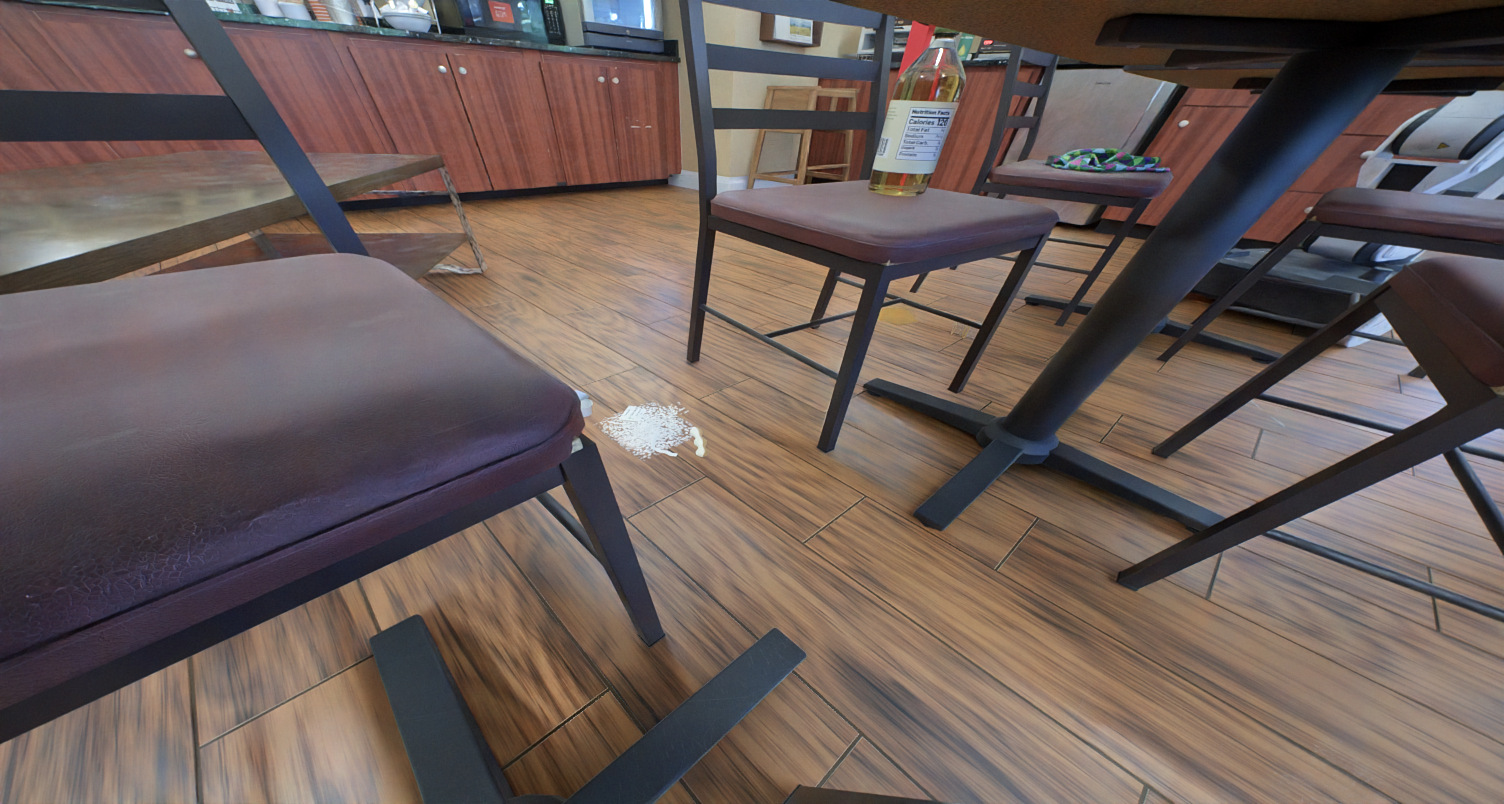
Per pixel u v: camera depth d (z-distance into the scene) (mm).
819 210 614
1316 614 571
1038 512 703
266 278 335
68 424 186
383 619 530
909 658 510
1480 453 587
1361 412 977
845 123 825
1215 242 489
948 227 560
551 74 2358
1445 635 554
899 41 2691
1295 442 878
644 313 1313
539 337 1162
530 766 418
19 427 184
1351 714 475
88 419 190
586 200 2734
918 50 1666
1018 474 776
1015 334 1267
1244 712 475
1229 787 420
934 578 598
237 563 151
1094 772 427
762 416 897
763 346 1157
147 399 203
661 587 575
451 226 2102
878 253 535
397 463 177
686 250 1882
